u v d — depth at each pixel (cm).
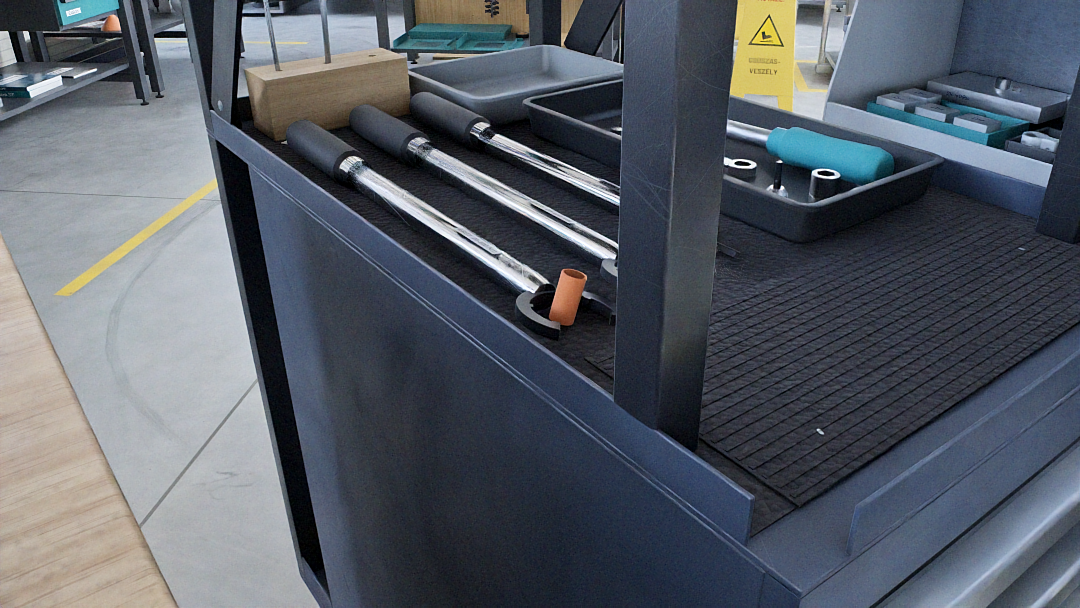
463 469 56.7
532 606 54.1
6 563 20.7
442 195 69.1
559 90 87.3
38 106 395.3
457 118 78.6
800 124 75.9
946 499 38.4
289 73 81.6
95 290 228.1
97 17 360.1
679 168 31.8
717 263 57.6
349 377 71.3
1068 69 101.3
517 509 51.6
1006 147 89.8
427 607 72.7
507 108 84.4
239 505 153.1
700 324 36.3
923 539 38.6
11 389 27.4
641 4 30.3
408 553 72.5
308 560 113.4
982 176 66.6
